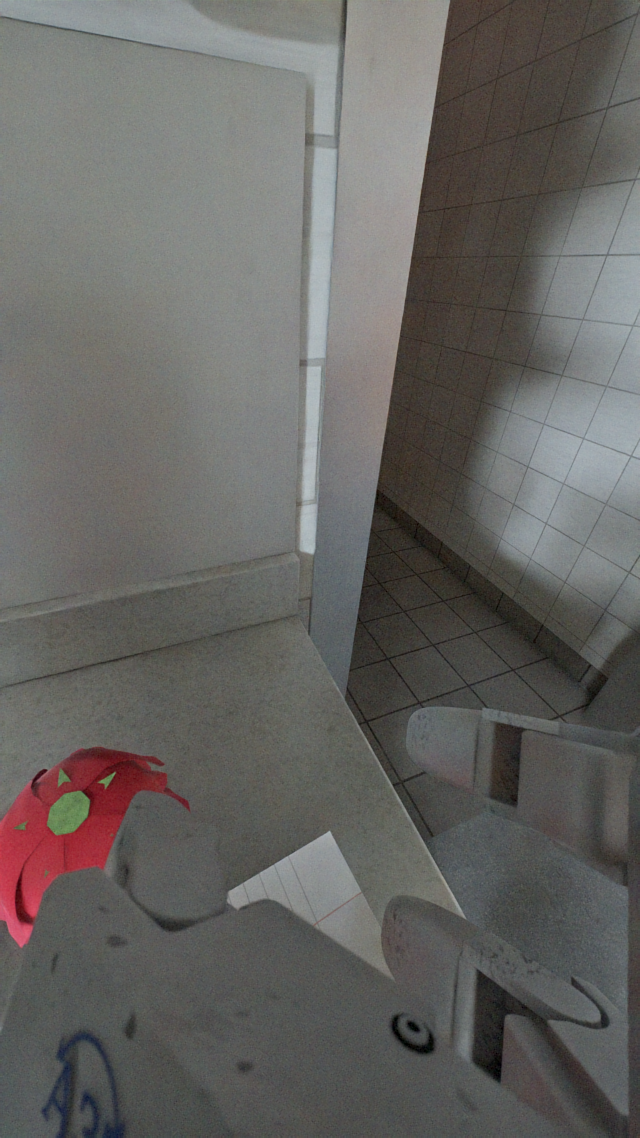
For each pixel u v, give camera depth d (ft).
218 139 0.604
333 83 0.630
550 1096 0.230
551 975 0.315
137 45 0.528
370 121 0.666
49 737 0.862
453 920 0.374
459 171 4.833
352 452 1.007
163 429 0.804
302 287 0.771
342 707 0.939
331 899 0.651
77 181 0.576
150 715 0.910
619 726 3.978
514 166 4.206
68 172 0.569
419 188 0.744
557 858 3.263
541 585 4.892
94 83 0.533
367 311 0.832
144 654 1.052
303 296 0.780
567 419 4.208
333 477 1.028
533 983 0.300
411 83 0.658
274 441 0.903
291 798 0.775
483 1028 0.317
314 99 0.632
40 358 0.673
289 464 0.948
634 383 3.588
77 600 0.920
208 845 0.195
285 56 0.595
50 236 0.597
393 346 0.893
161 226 0.636
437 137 5.032
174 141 0.589
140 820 0.206
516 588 5.254
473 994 0.320
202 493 0.910
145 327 0.701
